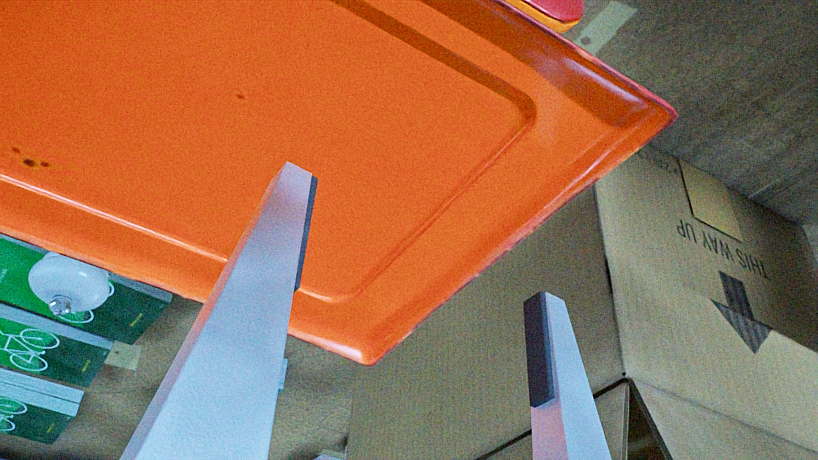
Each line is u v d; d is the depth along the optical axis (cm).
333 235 24.2
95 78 19.7
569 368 19.2
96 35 18.7
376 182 22.2
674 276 46.3
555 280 46.8
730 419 41.2
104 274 57.3
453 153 21.1
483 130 20.4
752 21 46.6
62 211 23.6
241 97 20.0
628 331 40.7
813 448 44.0
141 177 22.6
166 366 83.4
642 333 41.3
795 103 51.2
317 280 26.1
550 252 48.4
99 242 24.7
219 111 20.4
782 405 44.7
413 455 54.1
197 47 18.8
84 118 20.9
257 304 14.4
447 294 25.3
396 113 20.1
